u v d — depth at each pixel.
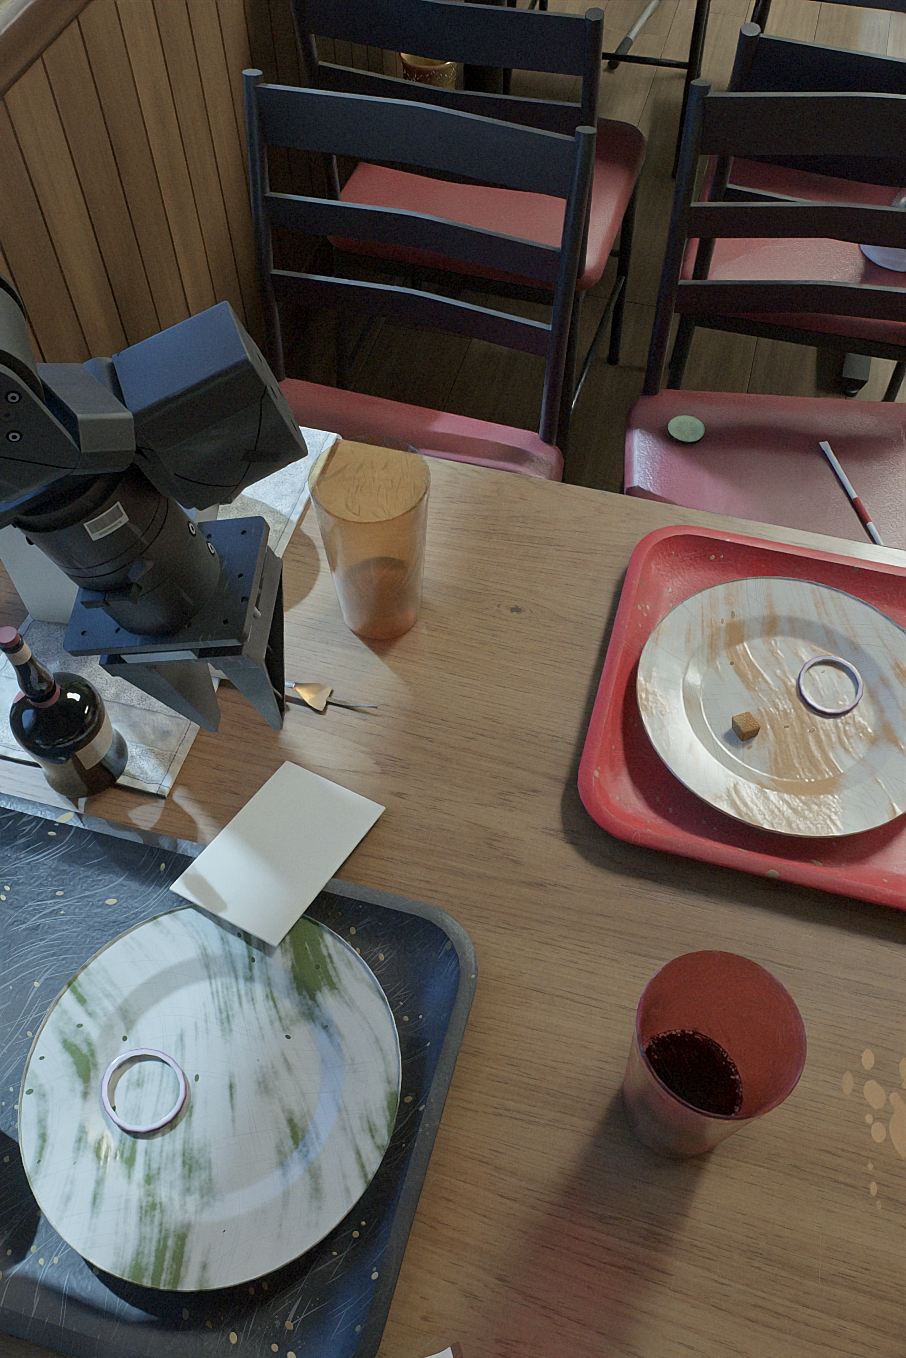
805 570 0.917
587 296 2.289
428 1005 0.723
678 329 2.085
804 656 0.869
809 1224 0.657
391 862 0.785
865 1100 0.695
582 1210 0.661
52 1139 0.663
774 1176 0.671
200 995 0.721
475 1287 0.639
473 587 0.922
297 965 0.723
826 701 0.846
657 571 0.920
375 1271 0.629
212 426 0.476
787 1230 0.655
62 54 1.284
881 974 0.740
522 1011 0.727
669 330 1.362
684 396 1.429
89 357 1.489
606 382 2.145
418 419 1.404
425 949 0.741
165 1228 0.638
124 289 1.534
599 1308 0.633
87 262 1.430
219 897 0.739
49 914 0.761
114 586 0.520
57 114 1.304
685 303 1.337
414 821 0.803
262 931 0.723
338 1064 0.691
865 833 0.794
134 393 0.466
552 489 0.983
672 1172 0.673
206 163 1.686
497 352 2.194
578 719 0.851
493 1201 0.664
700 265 1.526
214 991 0.723
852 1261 0.646
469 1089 0.700
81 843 0.782
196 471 0.483
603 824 0.781
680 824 0.795
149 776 0.820
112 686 0.864
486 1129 0.686
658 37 2.865
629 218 1.903
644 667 0.849
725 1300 0.635
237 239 1.851
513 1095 0.698
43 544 0.495
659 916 0.763
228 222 1.804
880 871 0.775
